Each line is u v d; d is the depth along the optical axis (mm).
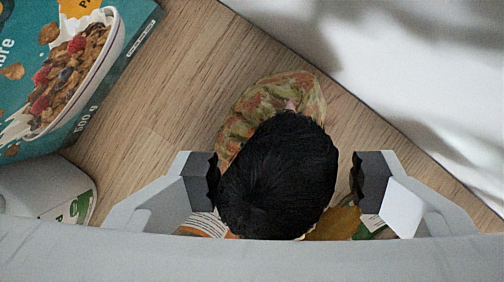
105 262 52
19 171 224
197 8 267
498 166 153
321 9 138
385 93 196
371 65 165
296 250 54
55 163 270
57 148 263
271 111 170
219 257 53
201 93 277
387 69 152
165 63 276
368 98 245
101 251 55
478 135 137
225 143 192
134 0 207
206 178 91
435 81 121
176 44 273
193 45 272
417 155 272
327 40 178
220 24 268
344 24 137
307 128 93
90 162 294
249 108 187
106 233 60
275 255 53
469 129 140
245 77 273
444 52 95
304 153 87
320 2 131
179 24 270
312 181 87
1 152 185
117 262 52
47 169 253
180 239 58
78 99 238
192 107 280
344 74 227
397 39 113
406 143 271
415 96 158
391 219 86
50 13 144
